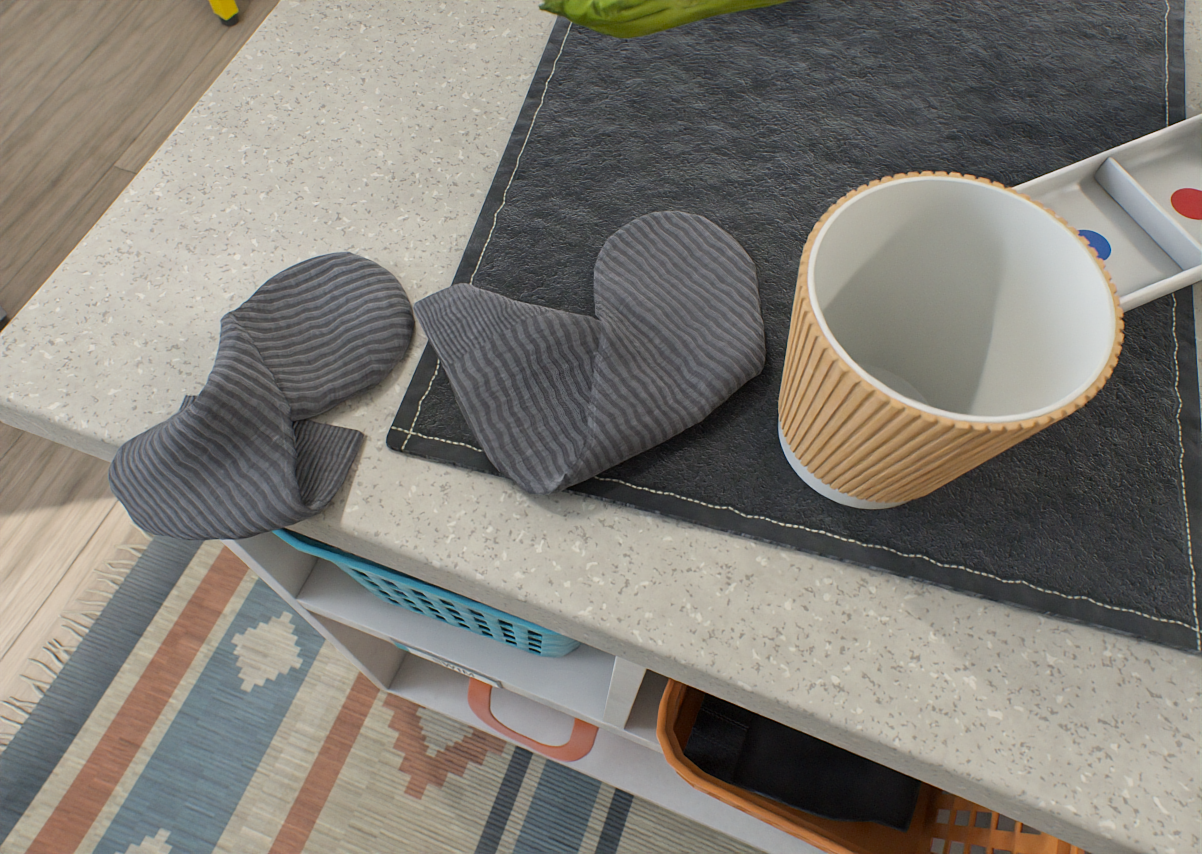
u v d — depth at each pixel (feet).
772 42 1.672
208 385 1.156
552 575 1.191
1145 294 1.348
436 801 3.772
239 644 4.053
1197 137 1.548
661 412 1.255
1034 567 1.203
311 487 1.224
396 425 1.276
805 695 1.129
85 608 4.128
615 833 3.735
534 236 1.442
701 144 1.550
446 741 3.882
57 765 3.814
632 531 1.223
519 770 3.835
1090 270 0.991
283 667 4.010
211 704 3.932
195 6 6.016
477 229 1.449
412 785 3.798
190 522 1.222
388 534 1.212
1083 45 1.682
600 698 2.302
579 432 1.263
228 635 4.070
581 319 1.310
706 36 1.676
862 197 1.026
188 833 3.702
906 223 1.095
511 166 1.514
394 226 1.462
